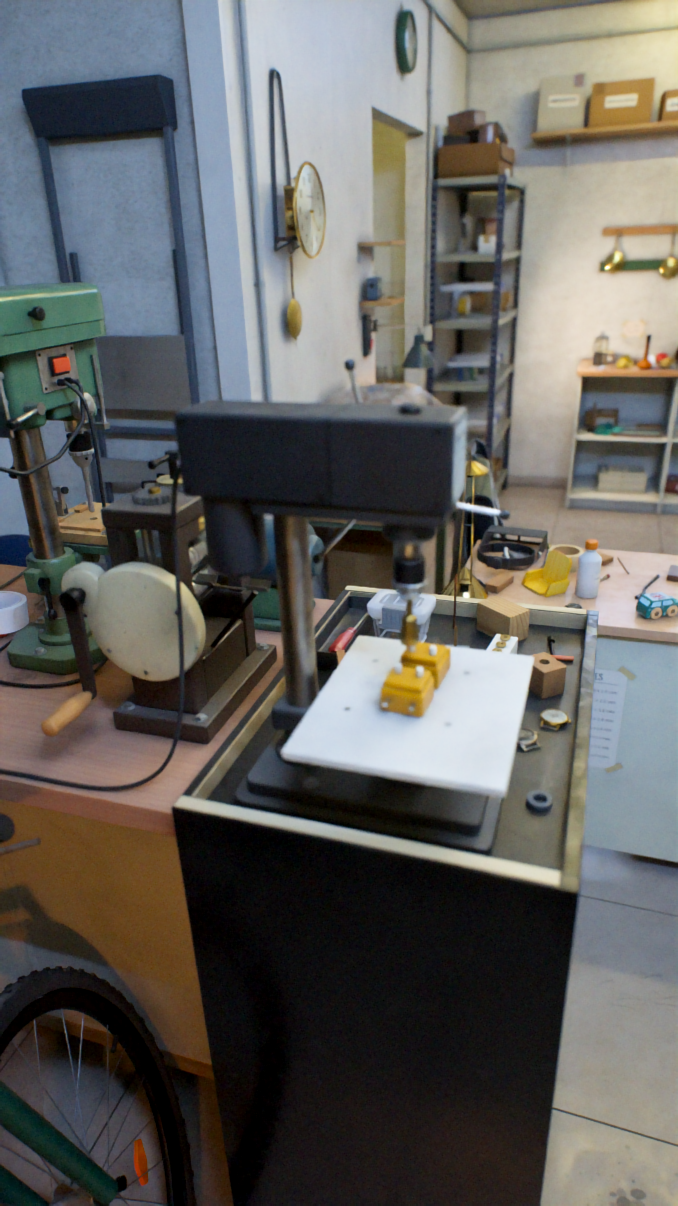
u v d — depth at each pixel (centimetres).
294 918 88.5
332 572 293.2
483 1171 96.9
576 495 498.5
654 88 418.7
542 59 449.7
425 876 79.5
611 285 486.0
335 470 73.7
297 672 87.6
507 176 398.7
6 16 211.5
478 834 82.3
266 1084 104.1
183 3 192.9
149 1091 145.6
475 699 83.9
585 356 507.6
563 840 84.4
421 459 70.6
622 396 509.1
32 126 216.0
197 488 79.4
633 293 484.0
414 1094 94.9
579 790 87.7
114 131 211.0
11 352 104.6
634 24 430.5
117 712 109.2
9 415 107.9
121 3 201.1
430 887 79.9
